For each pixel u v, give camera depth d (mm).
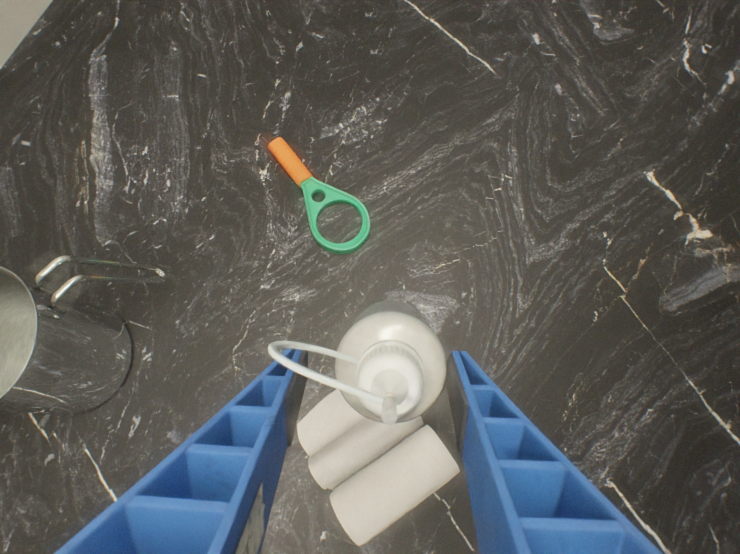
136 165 516
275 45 551
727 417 414
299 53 546
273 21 561
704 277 450
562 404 425
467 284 460
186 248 486
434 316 453
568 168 489
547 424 421
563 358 436
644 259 458
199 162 513
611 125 500
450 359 128
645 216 470
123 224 497
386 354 111
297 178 486
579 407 424
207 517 72
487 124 507
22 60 567
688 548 387
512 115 509
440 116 513
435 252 471
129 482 426
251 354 452
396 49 540
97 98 544
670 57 520
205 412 440
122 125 531
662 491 401
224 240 486
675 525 393
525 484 85
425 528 403
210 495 89
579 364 434
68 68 559
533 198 481
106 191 509
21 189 516
